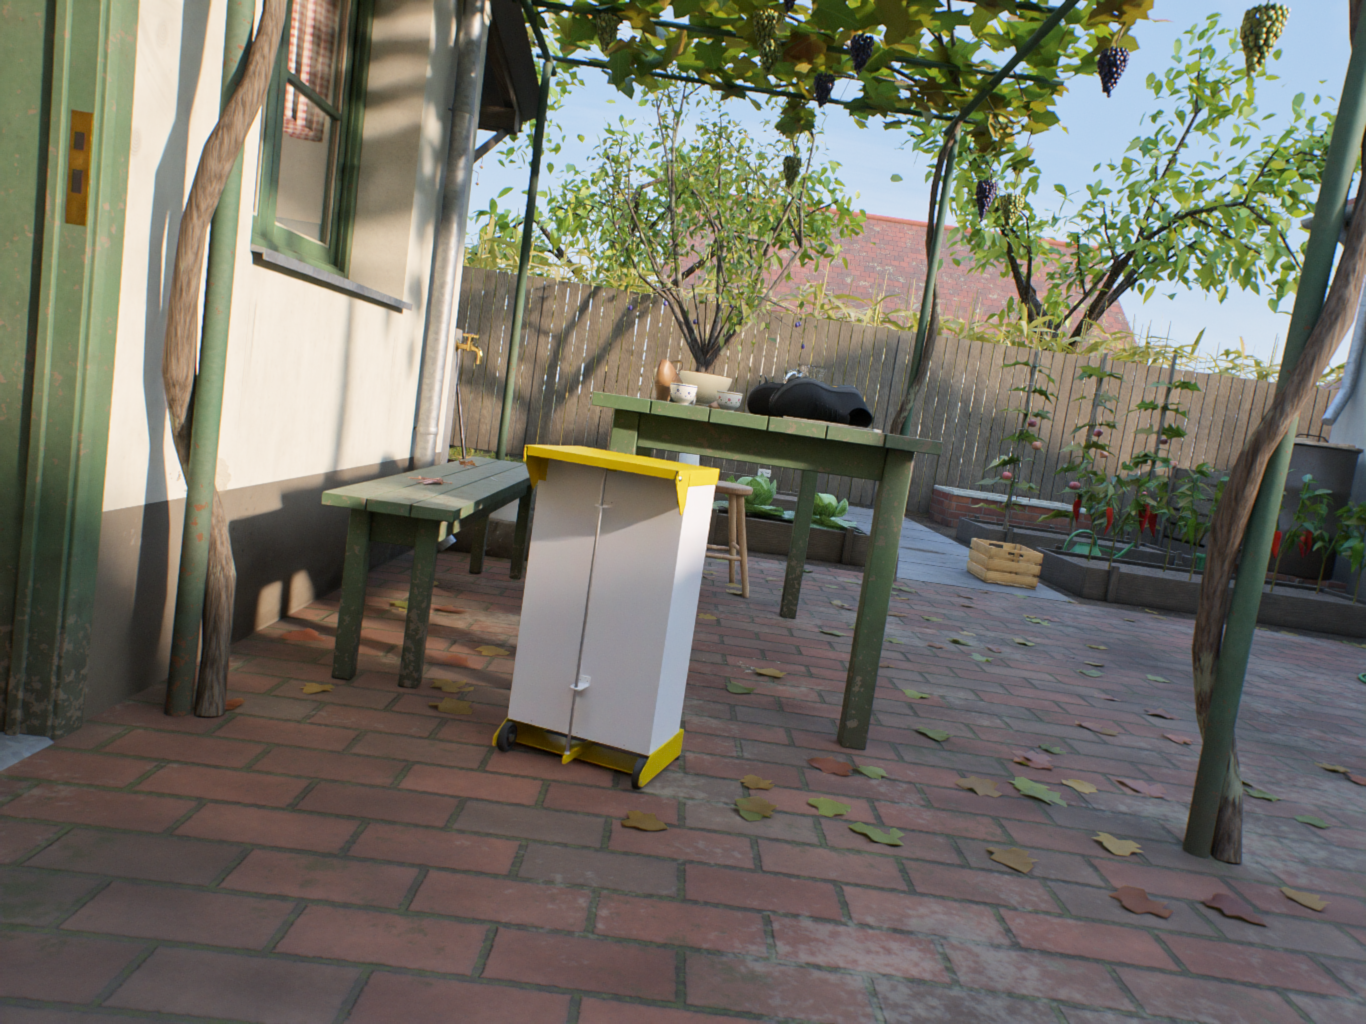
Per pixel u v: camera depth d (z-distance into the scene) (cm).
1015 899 167.1
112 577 188.2
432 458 379.5
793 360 970.9
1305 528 619.0
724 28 437.3
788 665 302.7
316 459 283.1
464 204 410.5
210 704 195.6
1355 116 184.0
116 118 167.9
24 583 171.2
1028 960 147.8
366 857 149.4
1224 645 196.2
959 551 705.9
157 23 178.8
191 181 196.4
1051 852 189.2
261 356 238.0
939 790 213.3
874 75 477.3
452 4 356.1
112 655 192.3
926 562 613.2
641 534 188.5
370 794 171.1
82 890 131.6
